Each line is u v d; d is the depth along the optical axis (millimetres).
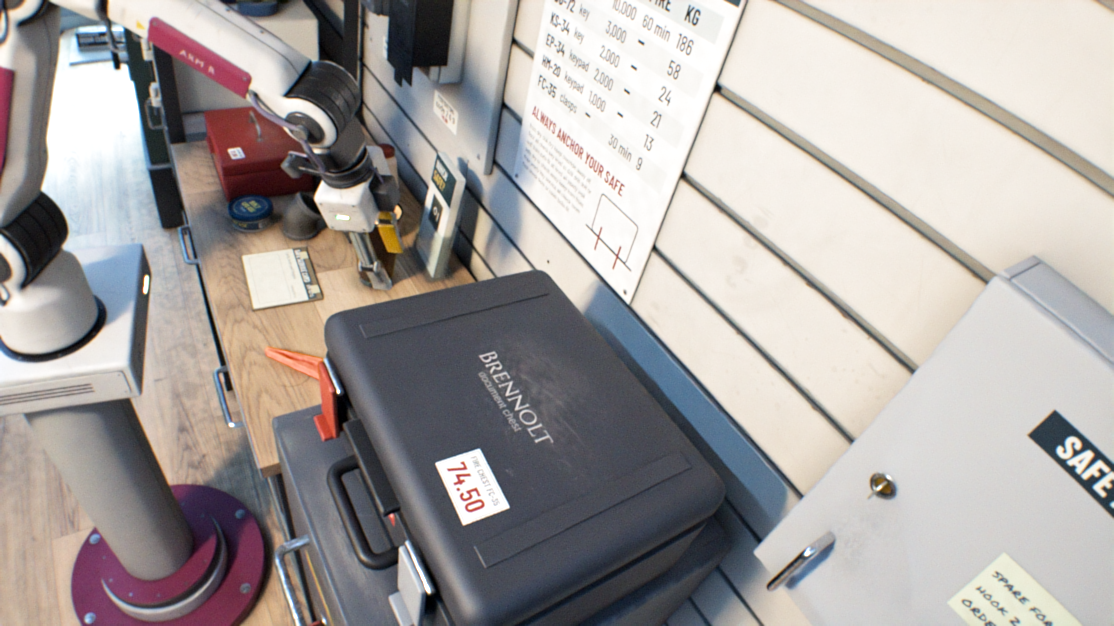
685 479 531
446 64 940
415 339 585
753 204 580
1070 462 326
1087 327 324
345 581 559
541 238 928
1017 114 371
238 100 1346
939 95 412
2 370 770
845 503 477
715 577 767
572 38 738
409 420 514
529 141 878
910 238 459
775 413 620
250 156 1135
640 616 658
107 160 2609
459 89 995
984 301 352
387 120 1376
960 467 388
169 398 1798
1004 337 346
